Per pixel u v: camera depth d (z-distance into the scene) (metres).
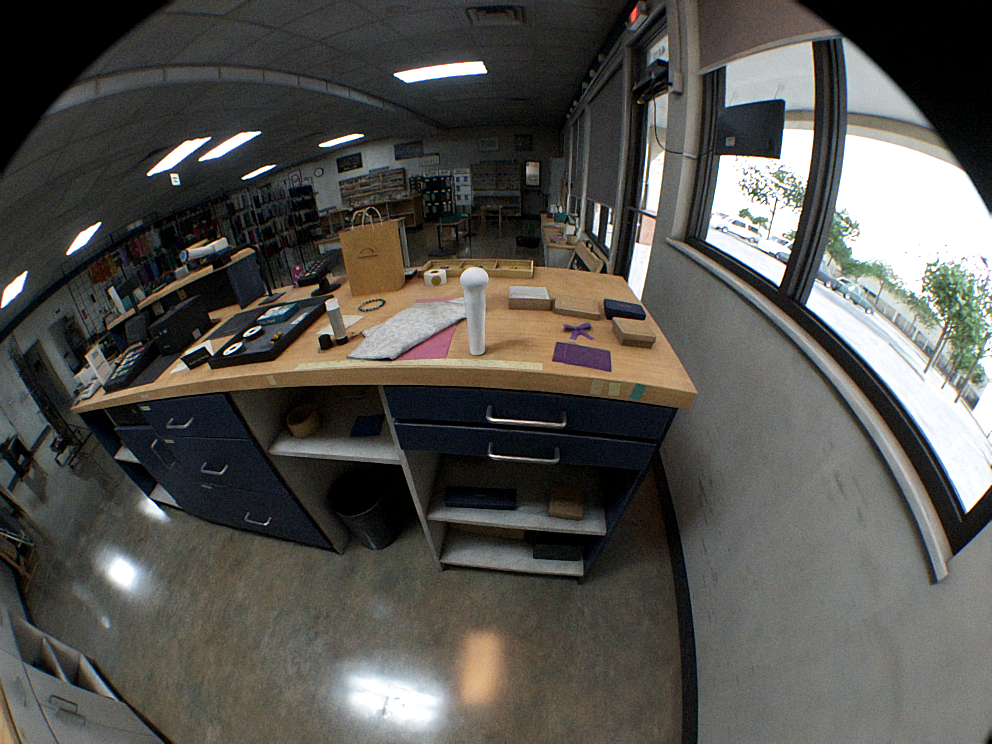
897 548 0.235
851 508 0.370
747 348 0.747
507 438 0.619
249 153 3.328
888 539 0.261
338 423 0.853
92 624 0.879
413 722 0.885
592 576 1.209
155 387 0.610
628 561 1.238
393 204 6.331
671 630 1.038
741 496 0.794
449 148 6.266
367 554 1.298
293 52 0.747
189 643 0.972
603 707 0.891
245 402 0.689
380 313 0.679
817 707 0.313
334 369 0.533
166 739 0.648
